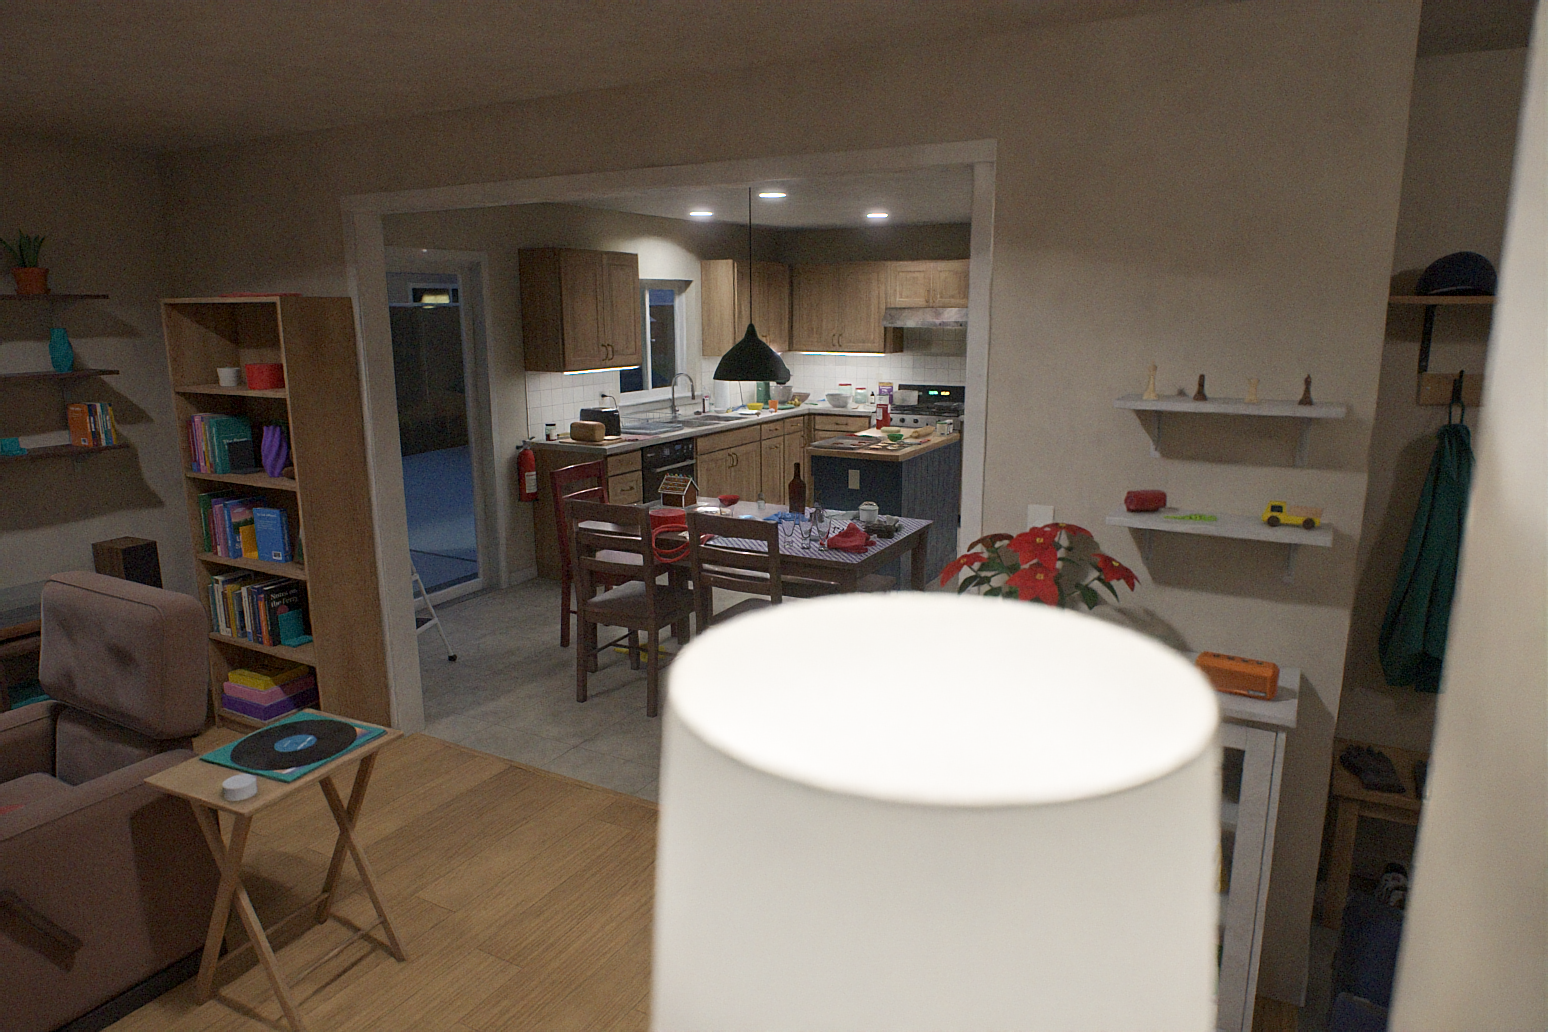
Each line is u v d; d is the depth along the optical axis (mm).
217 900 2382
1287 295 2218
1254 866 2158
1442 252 2676
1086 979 488
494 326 5995
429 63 2678
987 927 475
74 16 2196
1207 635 2442
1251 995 2213
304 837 3325
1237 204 2232
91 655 2683
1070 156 2388
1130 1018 504
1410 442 2796
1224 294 2280
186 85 2900
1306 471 2266
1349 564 2258
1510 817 437
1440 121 2623
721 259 8139
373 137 3520
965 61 2467
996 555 2672
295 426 3562
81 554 4071
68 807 2311
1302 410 2088
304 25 2300
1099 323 2429
